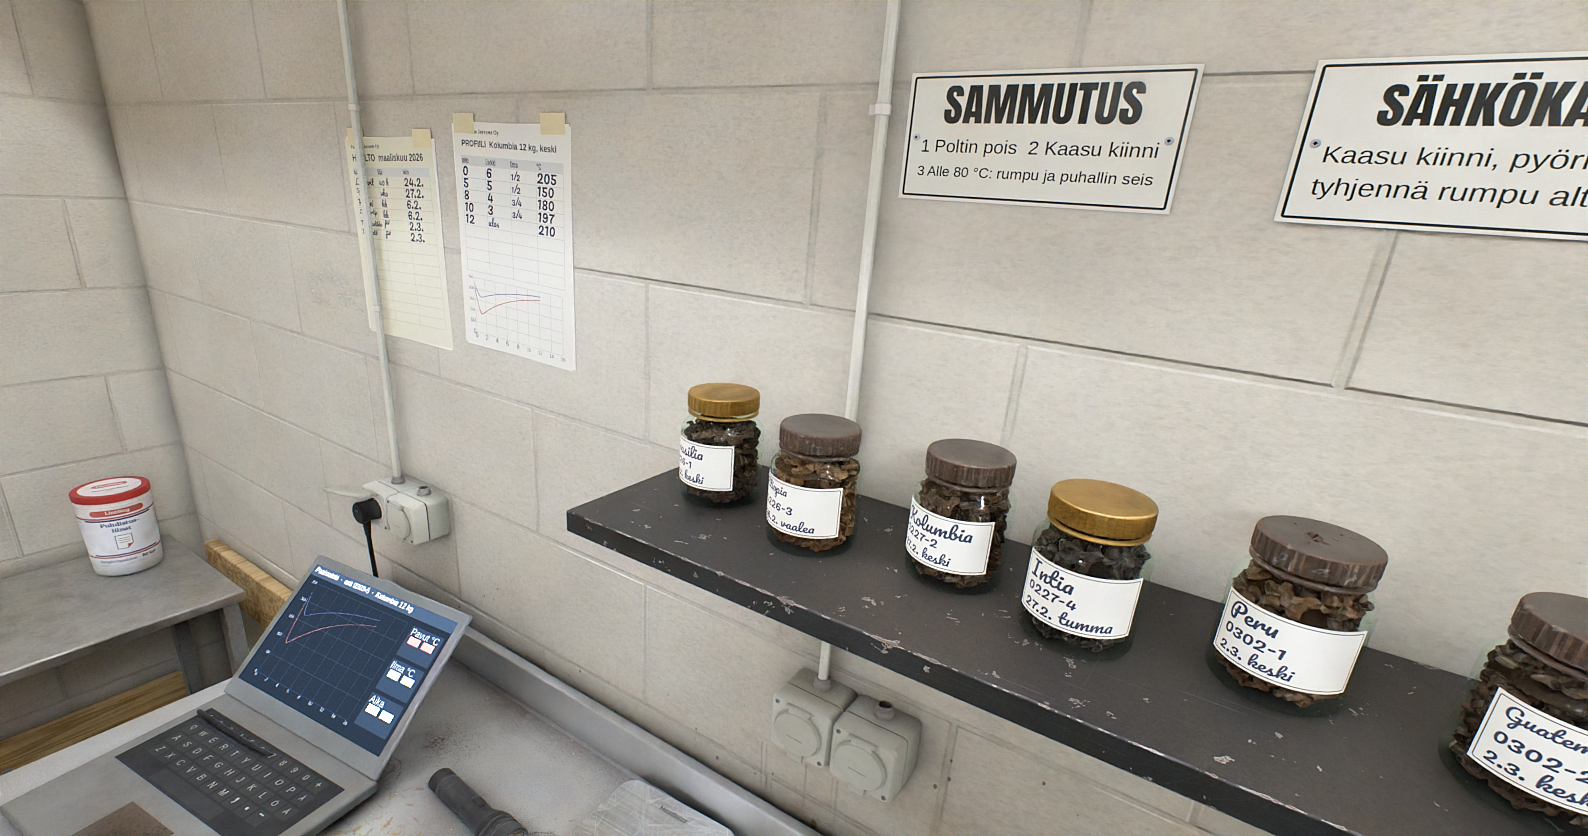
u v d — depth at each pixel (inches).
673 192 28.06
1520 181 15.32
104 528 57.58
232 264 51.57
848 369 25.63
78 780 33.86
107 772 34.39
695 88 26.34
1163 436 20.47
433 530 42.63
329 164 41.28
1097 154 19.59
